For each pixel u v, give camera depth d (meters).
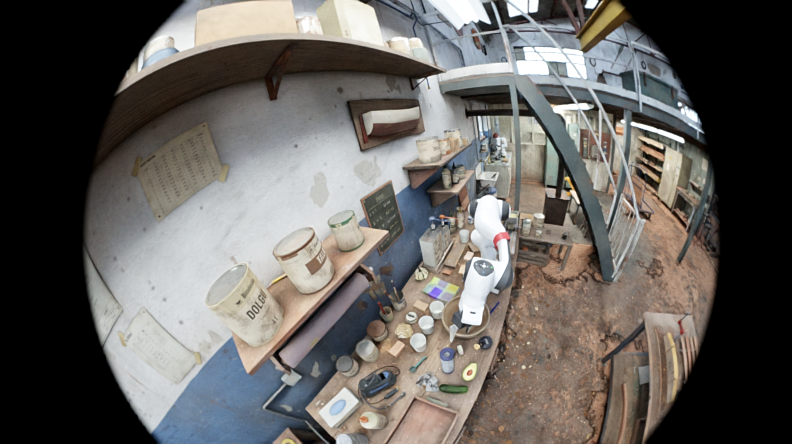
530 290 1.945
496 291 1.173
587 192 1.306
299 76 0.549
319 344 0.868
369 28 0.534
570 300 1.606
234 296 0.333
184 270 0.340
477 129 3.009
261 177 0.556
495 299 1.135
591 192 1.274
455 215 2.155
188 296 0.347
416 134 1.361
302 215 0.735
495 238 0.686
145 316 0.175
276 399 0.612
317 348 0.857
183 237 0.335
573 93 1.246
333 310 0.775
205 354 0.366
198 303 0.379
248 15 0.152
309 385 0.803
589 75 2.902
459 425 0.571
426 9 1.141
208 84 0.243
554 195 2.325
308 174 0.724
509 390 1.139
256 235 0.575
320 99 0.671
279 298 0.561
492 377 1.301
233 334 0.434
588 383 0.806
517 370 1.266
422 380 0.821
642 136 2.277
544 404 0.888
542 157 3.930
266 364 0.600
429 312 1.194
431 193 1.665
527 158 4.207
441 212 1.956
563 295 1.700
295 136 0.631
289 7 0.224
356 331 1.111
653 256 1.248
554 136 1.258
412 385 0.809
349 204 0.946
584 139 2.899
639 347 0.660
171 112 0.194
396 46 0.737
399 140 1.200
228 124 0.394
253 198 0.545
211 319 0.417
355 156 0.921
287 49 0.322
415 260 1.625
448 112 1.832
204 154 0.350
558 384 0.972
